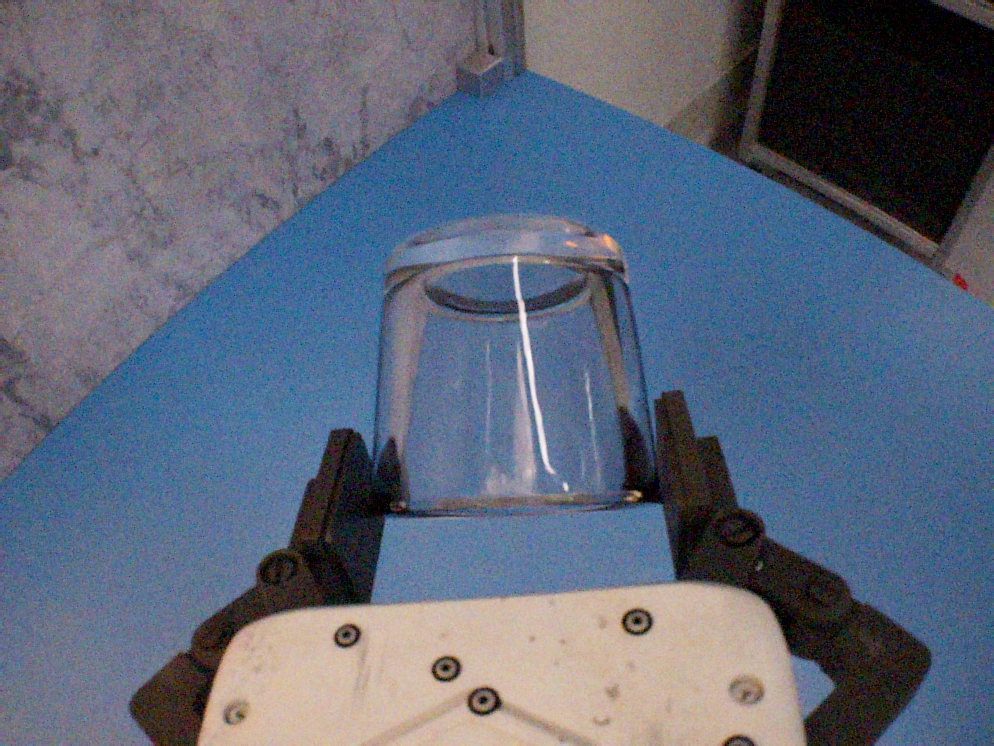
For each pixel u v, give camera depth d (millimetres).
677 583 114
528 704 100
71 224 500
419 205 687
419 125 757
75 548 519
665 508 174
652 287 609
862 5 1300
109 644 474
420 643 113
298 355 602
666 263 623
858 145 1387
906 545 464
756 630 104
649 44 1217
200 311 641
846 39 1226
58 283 517
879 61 1204
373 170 722
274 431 564
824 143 1453
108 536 523
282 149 639
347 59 636
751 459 515
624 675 101
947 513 472
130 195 533
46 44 399
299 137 647
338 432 182
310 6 565
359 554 172
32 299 503
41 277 501
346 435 180
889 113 1271
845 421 524
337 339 608
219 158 587
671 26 1239
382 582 490
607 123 734
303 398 579
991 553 449
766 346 567
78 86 440
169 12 464
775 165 1558
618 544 491
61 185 474
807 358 558
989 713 387
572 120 740
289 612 123
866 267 604
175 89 511
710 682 98
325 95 642
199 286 650
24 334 512
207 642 141
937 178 1284
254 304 638
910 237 1397
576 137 724
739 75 1611
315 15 576
